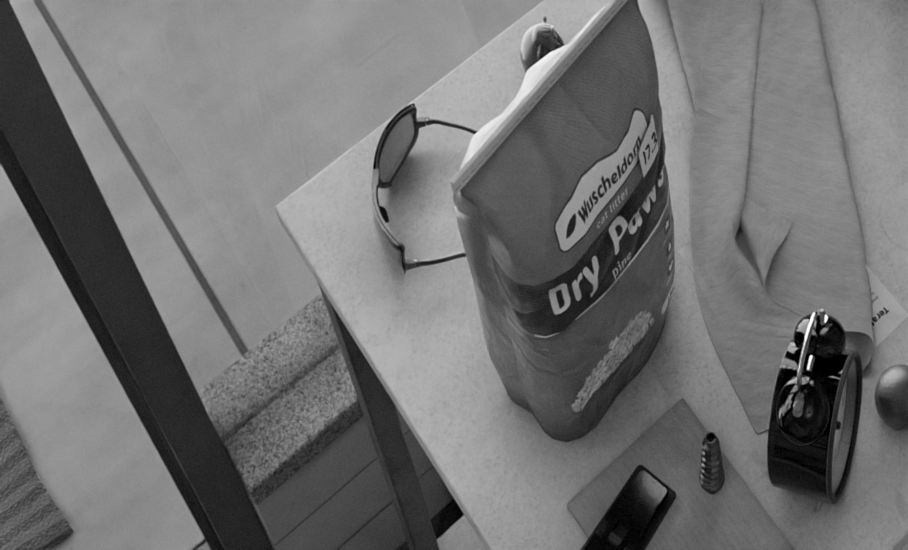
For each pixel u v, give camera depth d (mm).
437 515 1957
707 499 1155
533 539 1147
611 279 1081
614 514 1136
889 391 1154
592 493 1159
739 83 1342
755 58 1355
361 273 1261
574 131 1010
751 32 1369
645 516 1136
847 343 1219
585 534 1147
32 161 1251
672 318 1235
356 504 1811
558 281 1029
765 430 1185
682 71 1355
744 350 1218
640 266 1111
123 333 1432
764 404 1195
